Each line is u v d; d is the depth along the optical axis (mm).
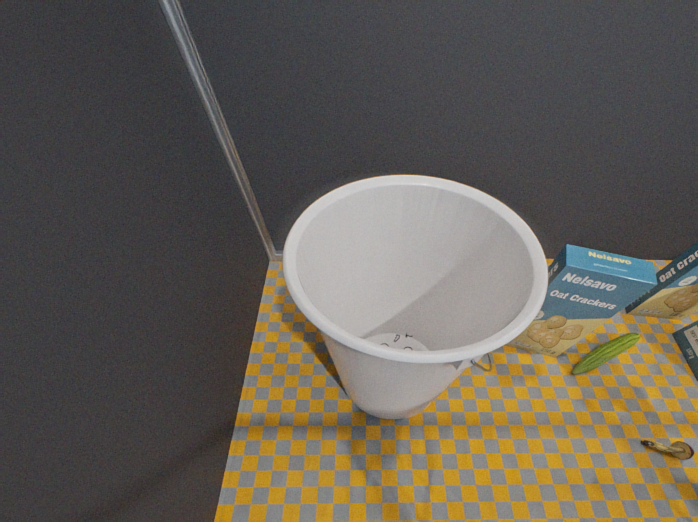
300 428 437
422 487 403
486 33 311
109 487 225
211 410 372
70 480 195
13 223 165
